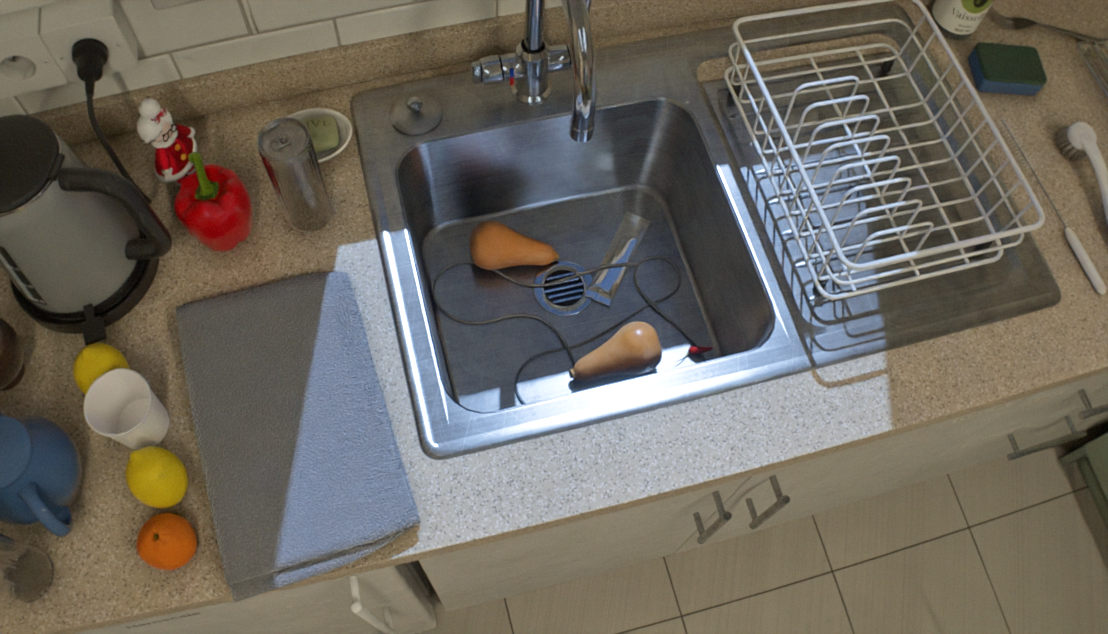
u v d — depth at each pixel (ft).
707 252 3.804
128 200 2.772
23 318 3.225
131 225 3.187
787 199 3.512
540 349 3.854
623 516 3.766
